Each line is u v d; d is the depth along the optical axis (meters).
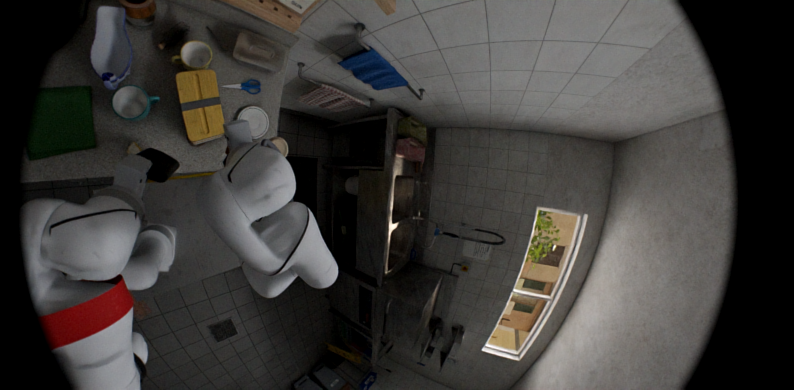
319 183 1.793
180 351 0.590
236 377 0.939
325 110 1.349
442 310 1.755
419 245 1.942
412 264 1.943
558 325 1.013
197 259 0.420
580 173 0.921
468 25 0.350
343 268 1.729
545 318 1.138
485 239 1.522
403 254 1.863
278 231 0.201
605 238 0.749
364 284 1.517
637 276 0.369
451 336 1.777
